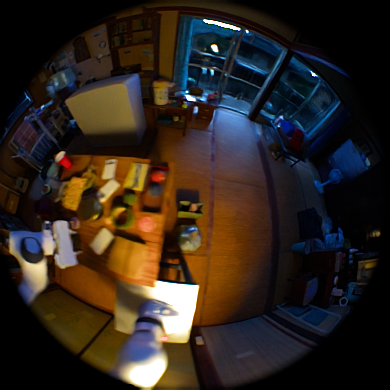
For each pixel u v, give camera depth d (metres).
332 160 1.564
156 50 0.889
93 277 0.809
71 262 0.271
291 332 0.375
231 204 1.330
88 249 0.381
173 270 0.999
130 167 0.555
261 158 1.705
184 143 1.564
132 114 0.981
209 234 1.174
